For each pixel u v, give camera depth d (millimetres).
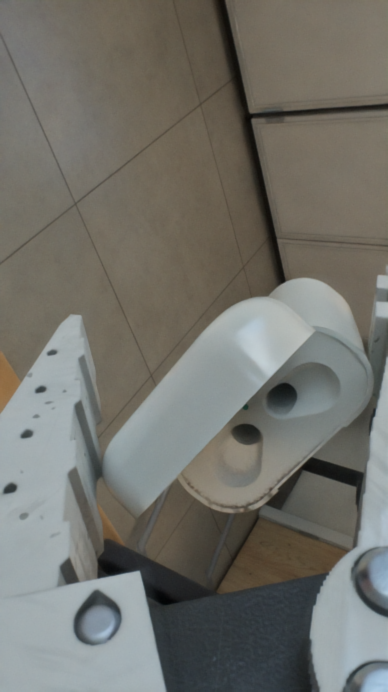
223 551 2426
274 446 111
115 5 1449
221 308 2082
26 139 1313
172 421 88
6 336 1366
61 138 1390
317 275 2210
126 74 1519
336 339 102
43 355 99
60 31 1334
